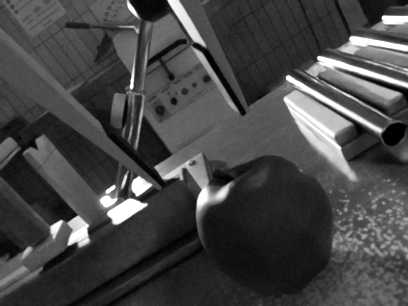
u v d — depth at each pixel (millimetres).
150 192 267
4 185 250
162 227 258
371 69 272
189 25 117
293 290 171
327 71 327
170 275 254
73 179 312
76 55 2535
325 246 170
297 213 158
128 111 281
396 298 153
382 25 405
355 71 293
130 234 257
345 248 189
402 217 184
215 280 224
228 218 162
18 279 275
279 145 316
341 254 186
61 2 2404
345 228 199
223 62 124
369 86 262
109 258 262
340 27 2664
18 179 2819
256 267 161
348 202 214
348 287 170
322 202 167
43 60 2524
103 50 2123
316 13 2609
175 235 261
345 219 205
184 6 108
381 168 222
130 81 1955
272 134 341
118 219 261
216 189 178
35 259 258
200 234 180
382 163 225
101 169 2864
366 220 196
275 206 157
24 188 2852
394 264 166
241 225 158
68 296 270
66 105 107
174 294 236
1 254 2790
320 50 2710
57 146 2758
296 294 183
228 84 131
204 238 176
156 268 259
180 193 249
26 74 97
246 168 193
